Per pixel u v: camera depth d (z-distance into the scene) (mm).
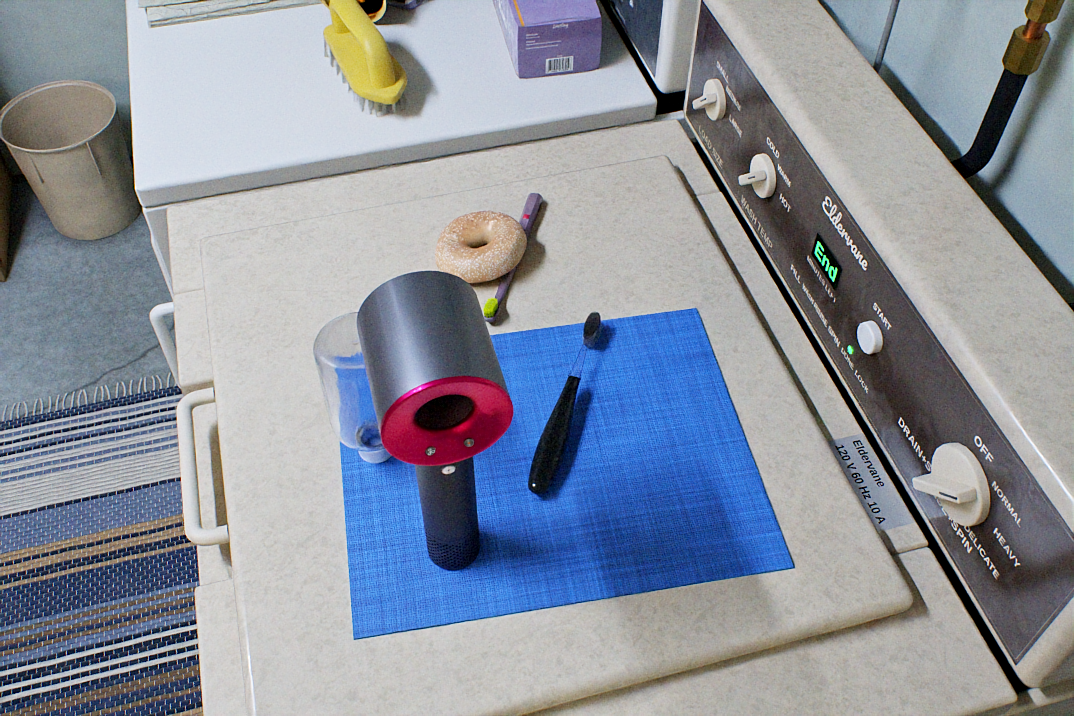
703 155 1202
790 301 1203
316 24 1284
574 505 814
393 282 630
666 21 1120
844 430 890
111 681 1691
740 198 1044
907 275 778
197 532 804
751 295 991
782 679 749
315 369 904
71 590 1795
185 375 928
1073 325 739
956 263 778
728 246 1034
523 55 1186
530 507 812
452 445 630
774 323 968
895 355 813
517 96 1191
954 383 741
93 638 1738
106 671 1701
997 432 703
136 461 1966
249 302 955
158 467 1957
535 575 775
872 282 824
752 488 824
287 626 751
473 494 723
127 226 2385
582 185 1059
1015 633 732
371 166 1149
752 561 782
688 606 761
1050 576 680
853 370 885
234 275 977
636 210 1035
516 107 1178
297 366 906
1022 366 715
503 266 949
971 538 761
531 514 808
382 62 1125
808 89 916
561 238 1009
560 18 1168
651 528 801
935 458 769
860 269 838
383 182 1095
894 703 738
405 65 1229
